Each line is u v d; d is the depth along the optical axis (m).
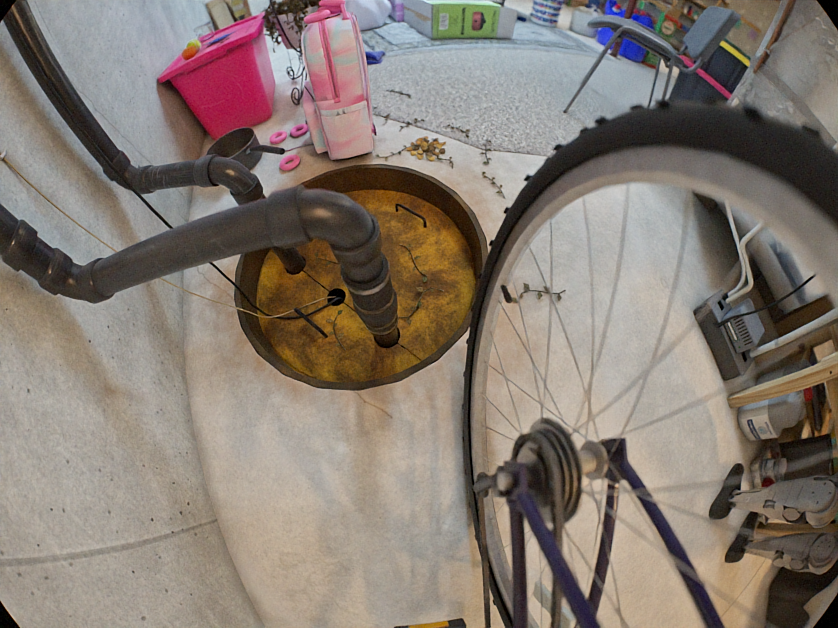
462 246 0.843
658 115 0.117
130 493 0.283
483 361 0.499
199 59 0.599
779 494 0.230
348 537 0.474
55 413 0.195
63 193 0.261
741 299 0.665
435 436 0.557
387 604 0.411
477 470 0.478
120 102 0.409
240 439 0.547
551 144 0.911
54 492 0.137
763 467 0.413
